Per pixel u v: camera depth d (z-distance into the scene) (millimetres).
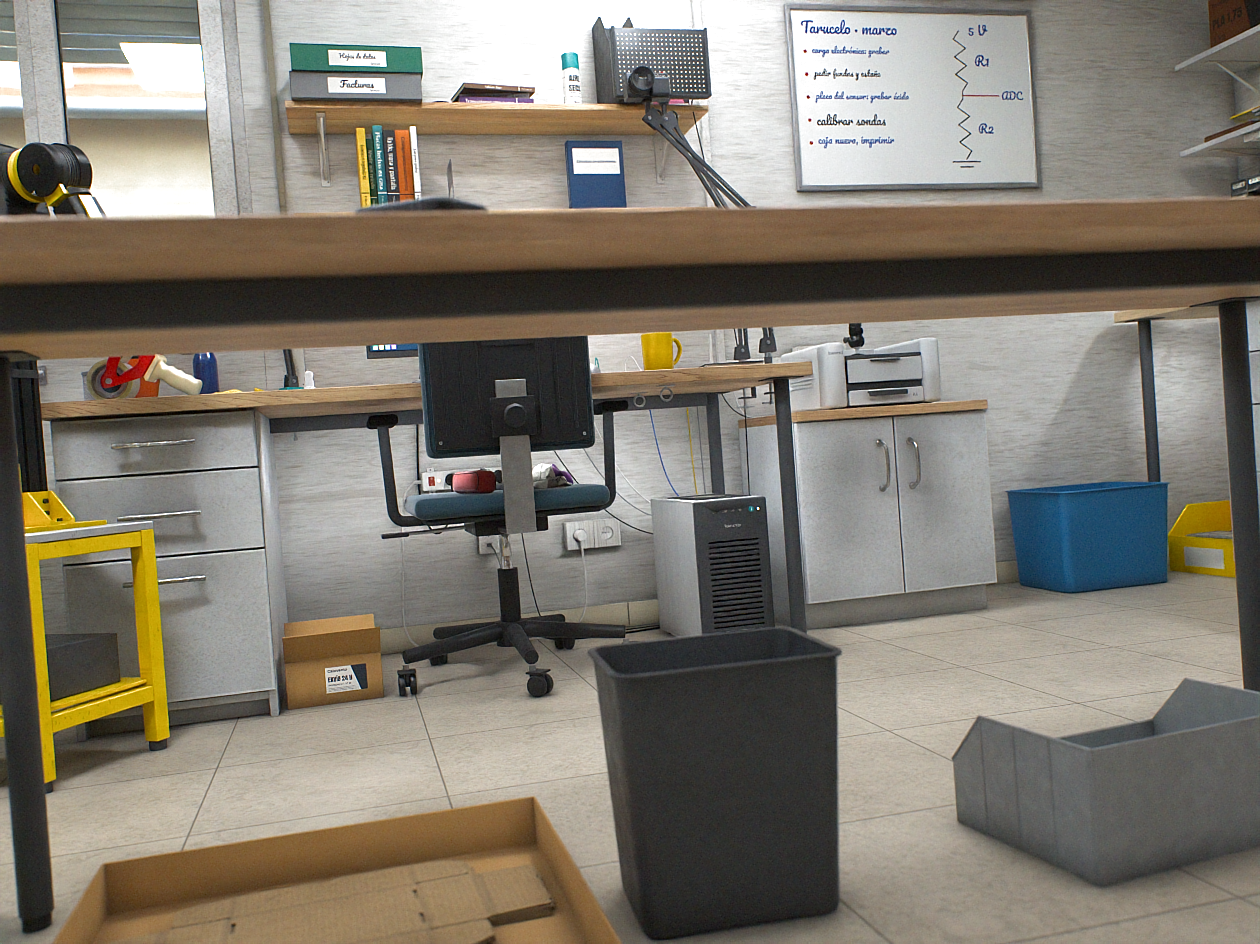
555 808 1691
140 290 949
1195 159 3936
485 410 2502
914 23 3649
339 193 3193
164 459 2423
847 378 3123
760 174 3521
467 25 3287
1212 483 3954
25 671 1370
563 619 3041
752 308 1454
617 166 3301
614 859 1462
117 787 2003
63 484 2373
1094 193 3832
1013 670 2409
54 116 3009
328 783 1922
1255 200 1090
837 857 1250
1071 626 2873
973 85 3704
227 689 2456
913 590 3124
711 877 1215
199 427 2442
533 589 3335
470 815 1509
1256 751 1354
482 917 1270
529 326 1470
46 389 3000
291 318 981
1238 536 1842
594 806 1687
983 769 1448
